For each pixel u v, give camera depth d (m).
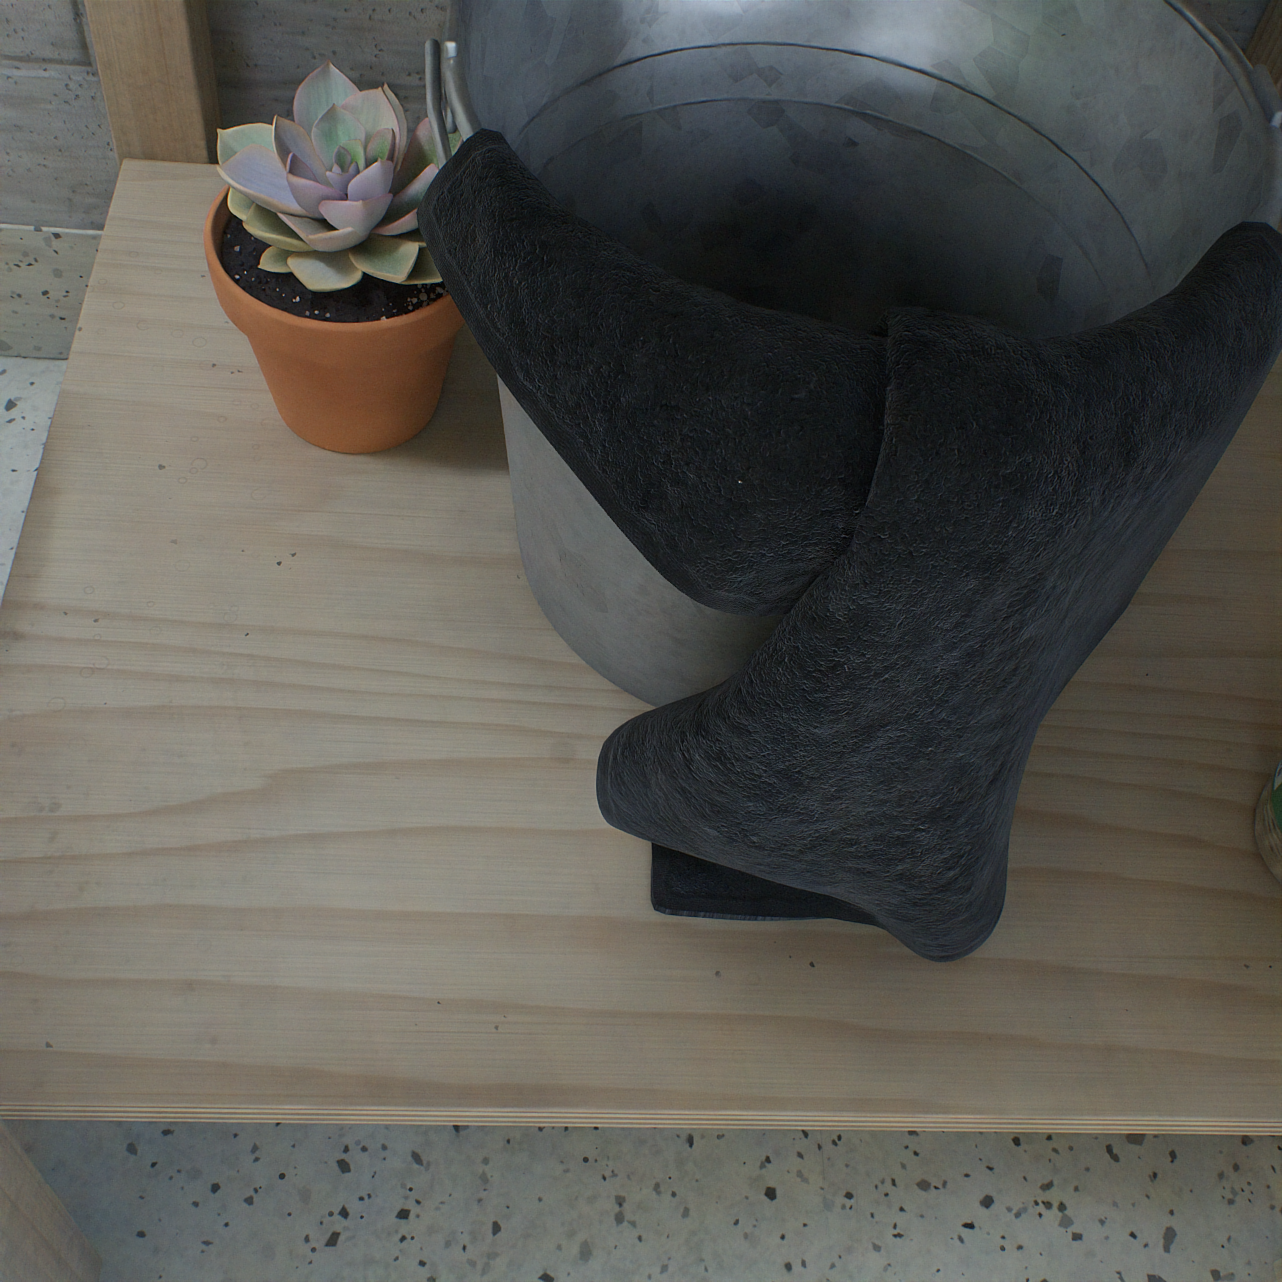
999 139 0.586
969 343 0.379
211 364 0.673
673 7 0.563
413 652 0.597
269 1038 0.503
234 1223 0.648
